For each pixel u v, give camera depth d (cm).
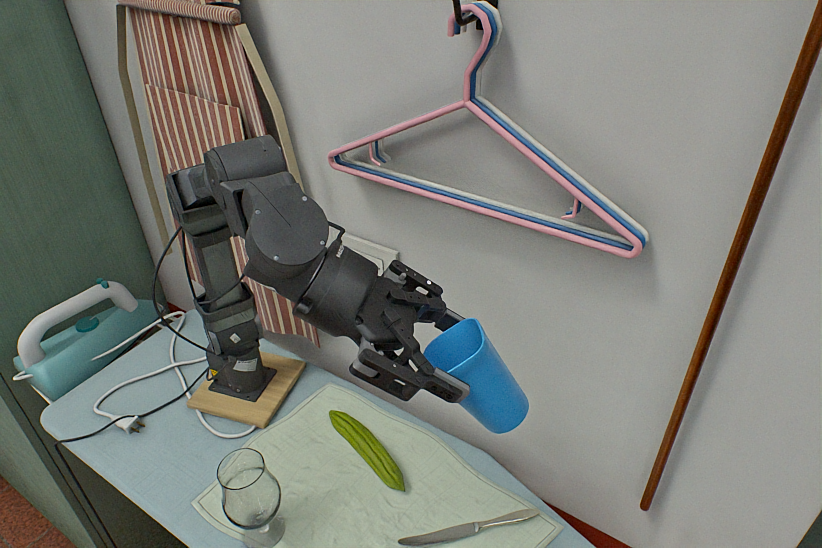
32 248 108.8
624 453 78.9
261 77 76.3
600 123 58.0
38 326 103.2
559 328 74.3
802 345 57.7
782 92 48.1
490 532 81.8
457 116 67.0
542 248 69.6
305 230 44.2
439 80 66.0
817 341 56.7
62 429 98.9
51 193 108.5
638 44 52.4
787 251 54.1
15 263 107.2
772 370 60.8
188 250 114.1
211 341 93.3
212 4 80.4
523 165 65.4
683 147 54.7
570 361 76.1
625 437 77.3
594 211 58.6
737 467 69.5
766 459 66.7
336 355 108.0
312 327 100.7
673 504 78.5
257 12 76.4
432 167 72.9
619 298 67.0
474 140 67.4
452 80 65.1
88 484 136.4
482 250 75.1
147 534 157.9
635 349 69.3
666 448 70.5
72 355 107.2
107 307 125.9
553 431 84.7
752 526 72.7
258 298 106.7
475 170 69.4
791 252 53.9
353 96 74.4
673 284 62.3
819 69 45.9
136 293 130.8
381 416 98.8
